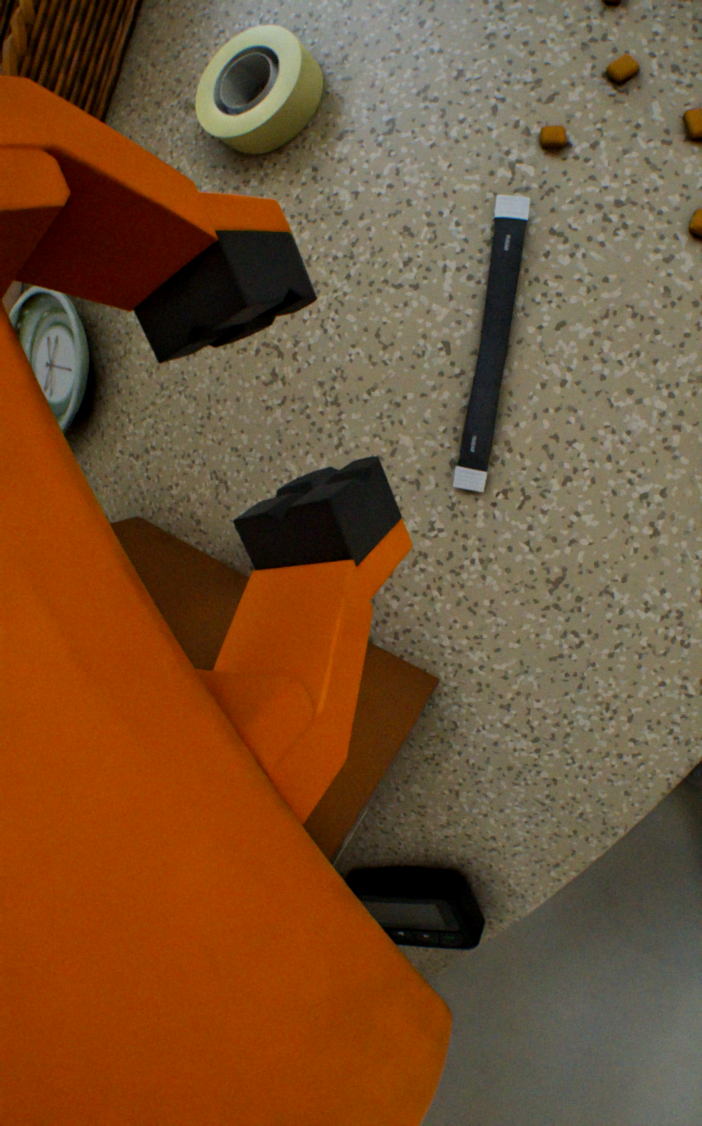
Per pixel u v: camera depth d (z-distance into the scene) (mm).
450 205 147
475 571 190
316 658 55
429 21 120
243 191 177
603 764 190
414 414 181
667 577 157
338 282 175
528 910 233
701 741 167
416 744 229
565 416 157
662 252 123
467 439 169
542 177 131
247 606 66
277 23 140
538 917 421
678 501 148
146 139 185
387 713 181
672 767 176
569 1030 317
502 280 145
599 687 181
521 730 202
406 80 134
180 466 239
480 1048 293
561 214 133
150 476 250
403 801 245
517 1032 310
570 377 152
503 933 396
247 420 213
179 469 240
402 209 155
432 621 205
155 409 235
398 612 211
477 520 183
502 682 200
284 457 211
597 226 130
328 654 54
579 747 193
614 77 104
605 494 159
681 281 124
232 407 215
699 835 599
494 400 161
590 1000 346
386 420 186
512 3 106
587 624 176
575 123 118
